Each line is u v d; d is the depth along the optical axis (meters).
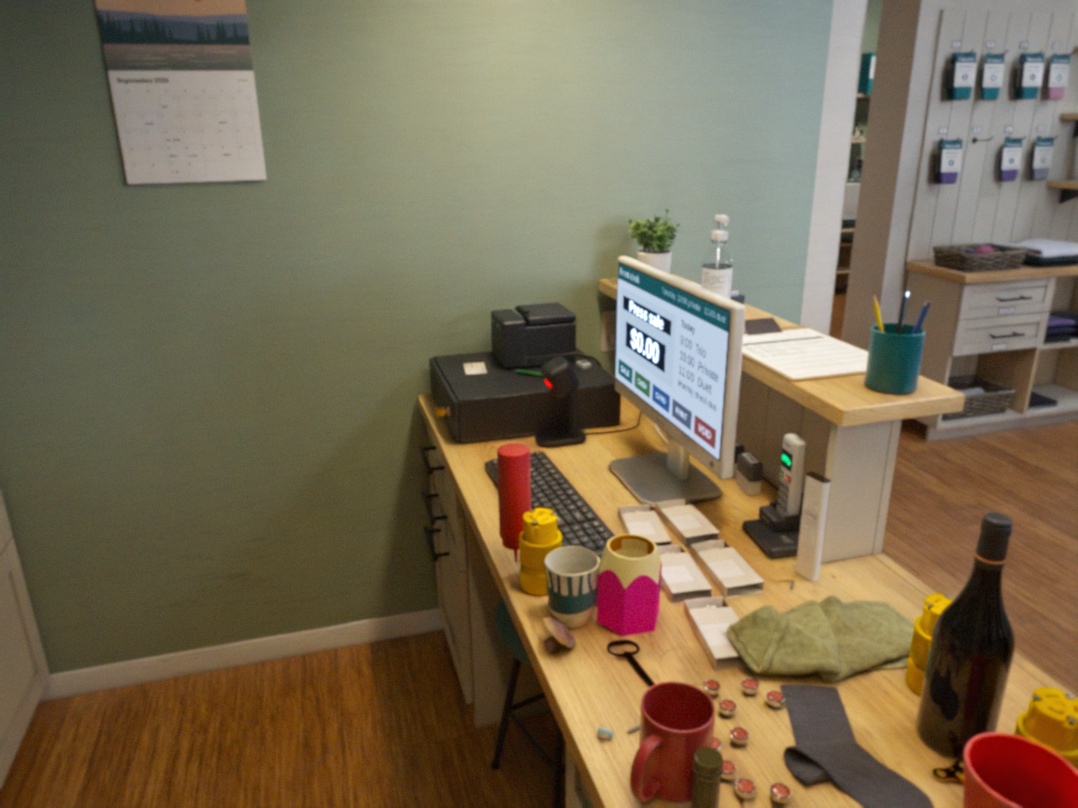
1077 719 0.813
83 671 2.159
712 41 2.086
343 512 2.227
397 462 2.224
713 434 1.372
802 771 0.902
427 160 1.985
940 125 3.532
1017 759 0.832
